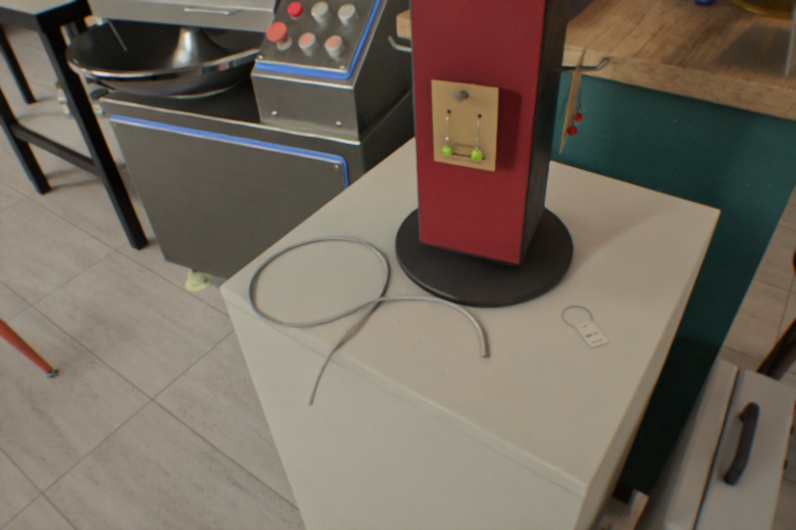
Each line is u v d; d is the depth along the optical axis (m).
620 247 0.582
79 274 1.827
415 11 0.417
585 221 0.618
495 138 0.434
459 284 0.539
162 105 1.295
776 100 0.580
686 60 0.633
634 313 0.513
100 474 1.284
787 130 0.603
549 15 0.392
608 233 0.600
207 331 1.605
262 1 1.174
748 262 0.712
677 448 0.781
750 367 1.399
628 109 0.695
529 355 0.485
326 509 0.791
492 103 0.416
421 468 0.535
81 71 1.181
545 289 0.533
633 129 0.706
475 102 0.421
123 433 1.365
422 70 0.445
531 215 0.521
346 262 0.590
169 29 1.521
